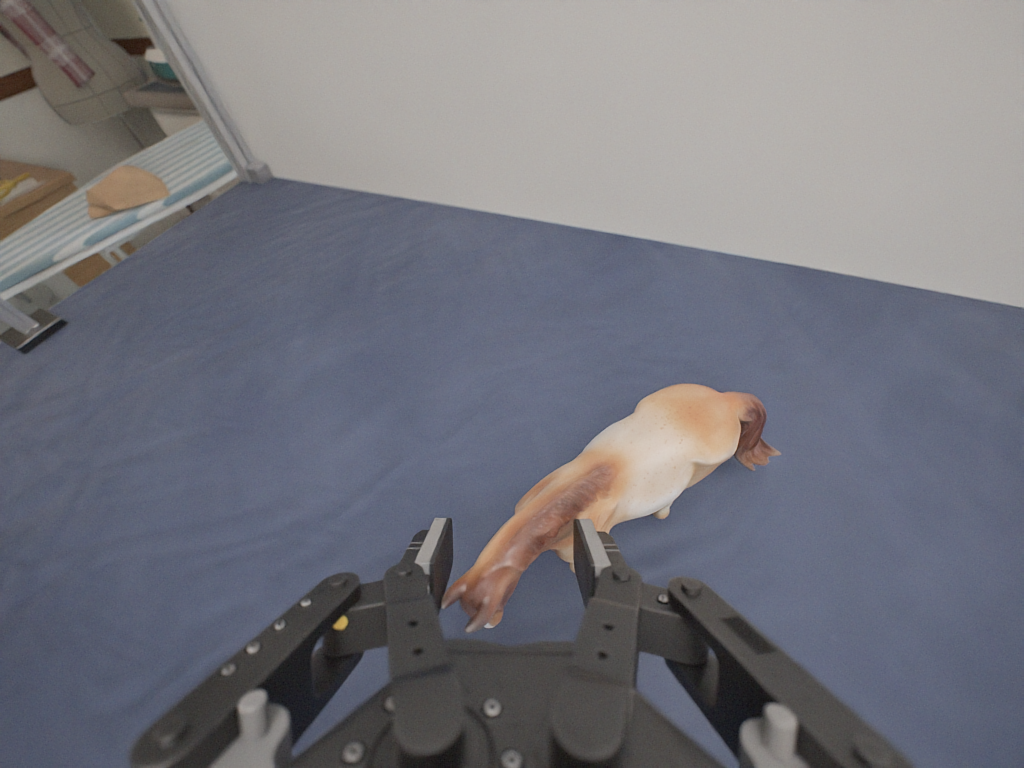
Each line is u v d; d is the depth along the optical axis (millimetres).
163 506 337
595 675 76
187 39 559
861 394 330
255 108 604
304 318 465
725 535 277
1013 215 319
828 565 259
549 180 484
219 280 533
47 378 453
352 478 334
